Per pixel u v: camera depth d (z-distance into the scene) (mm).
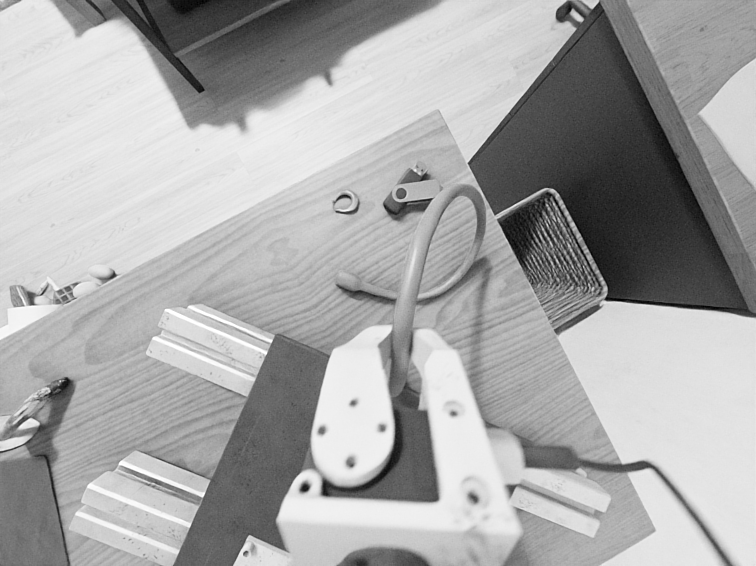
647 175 474
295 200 230
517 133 706
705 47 384
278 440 186
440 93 1112
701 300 495
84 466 226
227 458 185
